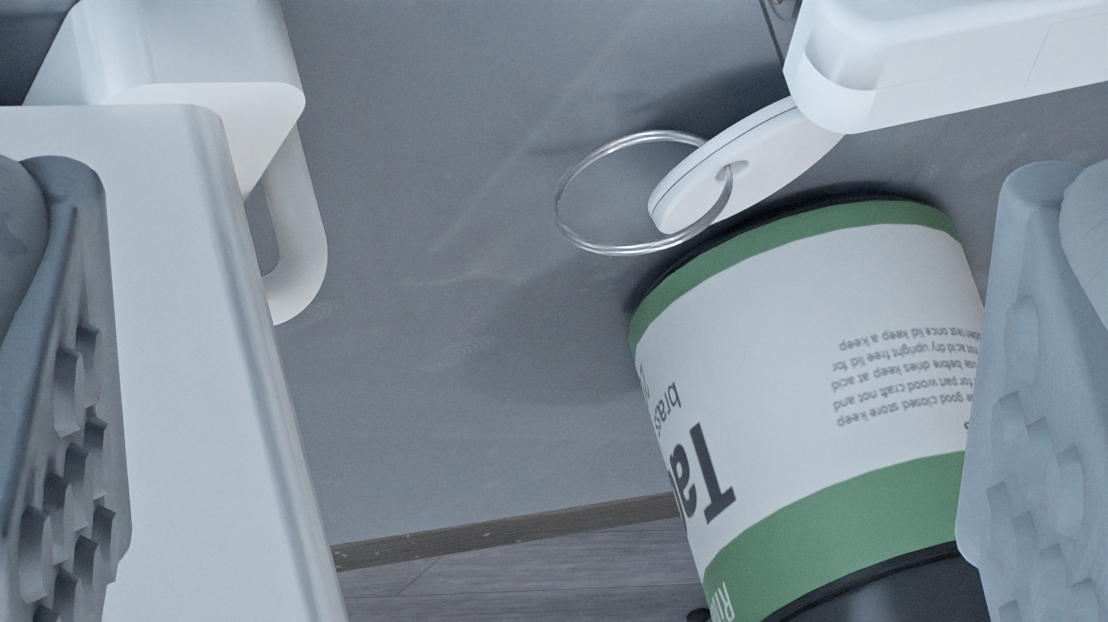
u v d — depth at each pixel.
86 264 0.105
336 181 0.467
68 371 0.099
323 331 0.515
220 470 0.373
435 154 0.468
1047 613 0.100
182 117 0.396
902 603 0.487
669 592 3.551
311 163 0.459
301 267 0.418
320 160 0.459
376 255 0.494
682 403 0.521
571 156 0.482
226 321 0.384
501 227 0.498
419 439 0.572
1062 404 0.100
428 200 0.482
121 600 0.358
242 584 0.366
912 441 0.499
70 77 0.399
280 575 0.369
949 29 0.373
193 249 0.387
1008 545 0.106
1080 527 0.097
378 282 0.504
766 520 0.503
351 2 0.419
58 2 0.397
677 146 0.489
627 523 0.648
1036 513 0.104
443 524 0.617
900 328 0.509
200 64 0.395
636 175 0.495
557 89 0.460
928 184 0.532
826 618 0.491
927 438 0.500
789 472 0.502
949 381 0.508
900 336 0.508
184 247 0.386
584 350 0.555
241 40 0.400
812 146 0.479
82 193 0.104
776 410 0.505
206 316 0.383
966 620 0.485
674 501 0.644
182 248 0.386
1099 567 0.095
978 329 0.521
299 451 0.382
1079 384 0.098
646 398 0.539
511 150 0.474
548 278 0.522
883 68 0.377
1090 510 0.096
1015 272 0.107
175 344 0.379
